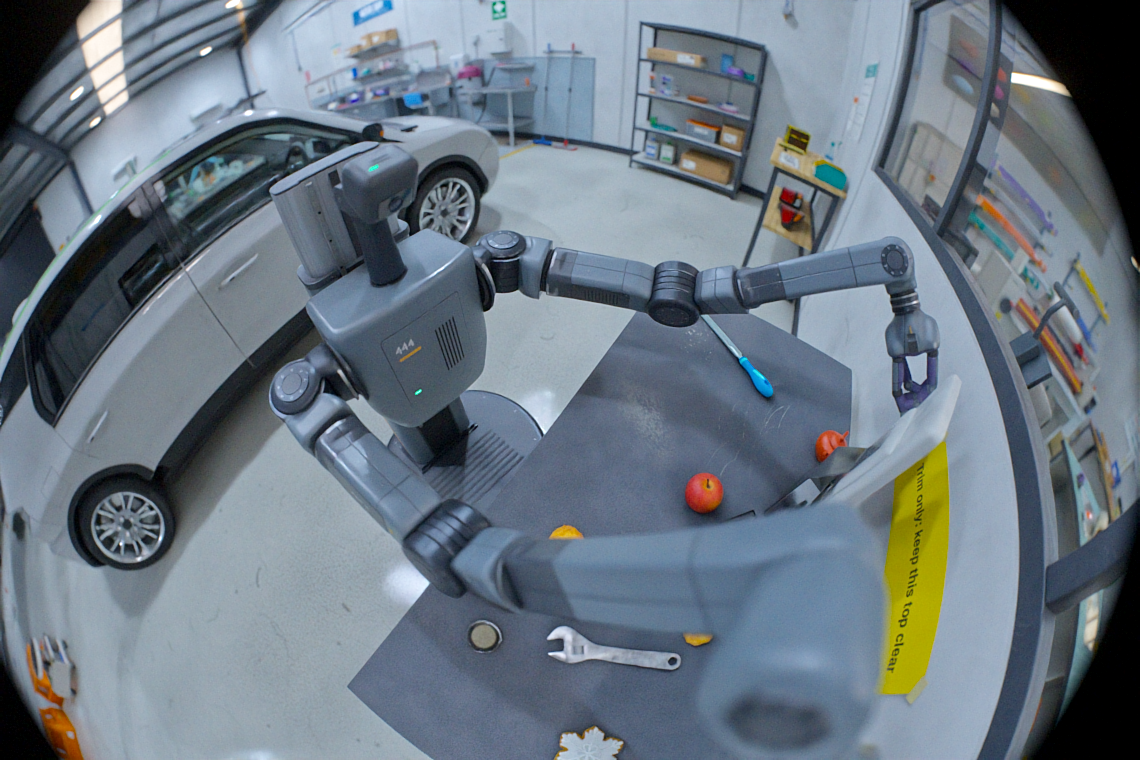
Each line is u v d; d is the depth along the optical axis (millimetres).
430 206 2034
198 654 826
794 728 69
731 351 778
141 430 892
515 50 3118
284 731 729
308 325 1664
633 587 221
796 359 777
